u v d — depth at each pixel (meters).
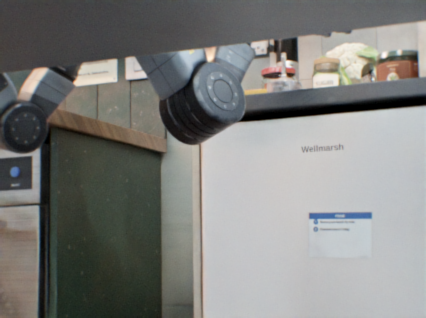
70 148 2.358
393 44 2.546
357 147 1.950
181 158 2.774
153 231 2.723
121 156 2.585
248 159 2.043
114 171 2.546
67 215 2.327
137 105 2.831
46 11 0.754
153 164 2.749
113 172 2.541
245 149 2.048
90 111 2.895
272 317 1.984
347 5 0.750
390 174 1.916
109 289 2.484
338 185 1.957
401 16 0.783
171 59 1.477
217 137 2.078
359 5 0.751
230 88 1.509
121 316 2.530
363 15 0.779
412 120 1.910
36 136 1.946
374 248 1.913
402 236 1.893
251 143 2.044
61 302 2.279
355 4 0.748
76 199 2.368
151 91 2.817
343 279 1.932
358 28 0.818
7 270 2.304
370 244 1.917
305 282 1.963
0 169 2.343
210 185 2.072
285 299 1.976
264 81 2.696
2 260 2.313
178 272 2.739
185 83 1.480
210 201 2.068
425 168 1.889
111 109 2.866
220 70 1.512
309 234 1.970
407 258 1.885
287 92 2.008
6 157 2.340
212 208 2.065
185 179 2.762
